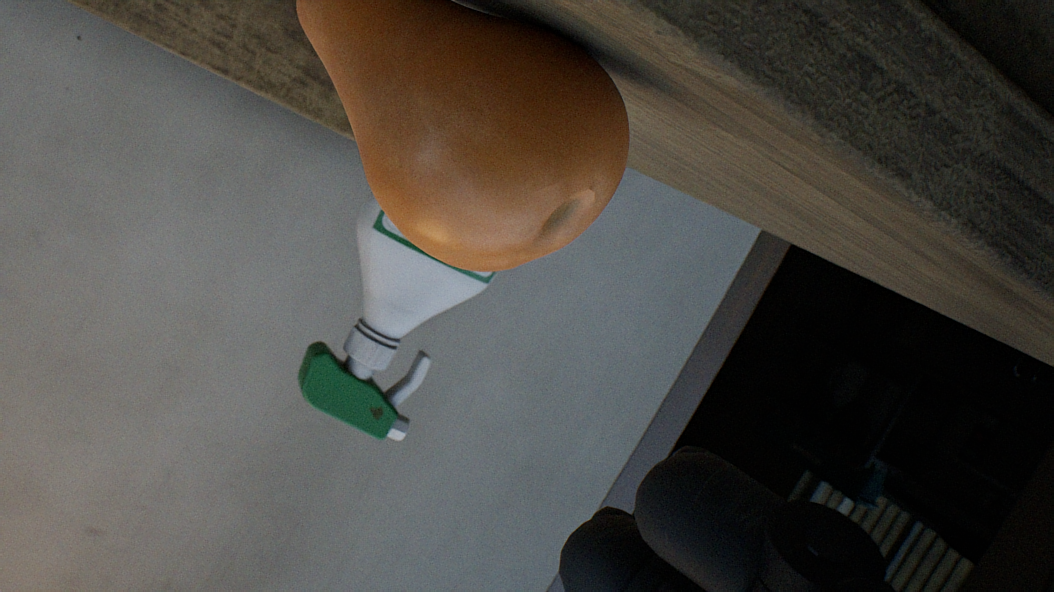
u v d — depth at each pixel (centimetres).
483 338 96.6
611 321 100.9
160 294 85.6
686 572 15.3
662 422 106.7
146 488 89.9
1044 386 389.4
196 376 88.5
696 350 105.5
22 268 81.4
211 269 86.4
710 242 102.3
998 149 23.7
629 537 17.2
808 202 34.8
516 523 104.1
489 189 24.6
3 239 80.4
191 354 87.8
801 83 21.2
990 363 412.7
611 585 16.9
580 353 100.7
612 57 26.1
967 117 23.1
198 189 84.2
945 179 23.4
